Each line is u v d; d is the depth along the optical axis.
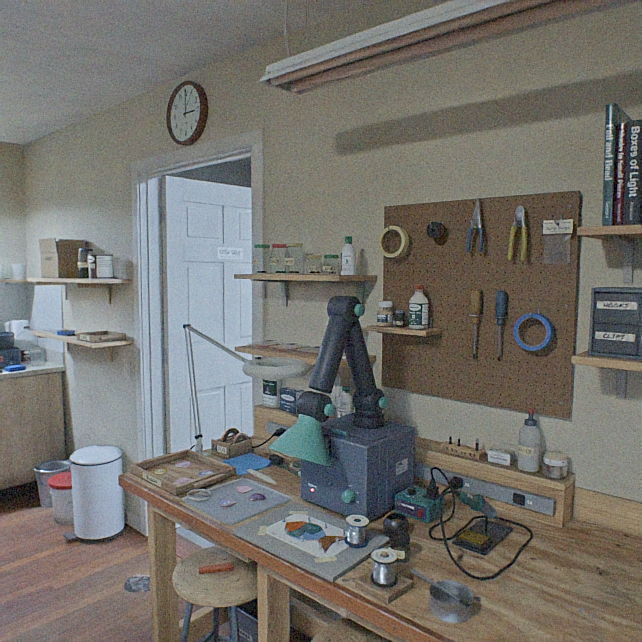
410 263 1.736
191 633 1.951
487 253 1.560
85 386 3.436
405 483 1.545
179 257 3.005
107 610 2.337
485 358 1.585
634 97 1.303
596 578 1.159
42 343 3.849
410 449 1.554
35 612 2.305
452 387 1.663
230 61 2.302
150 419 2.985
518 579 1.161
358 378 1.526
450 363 1.663
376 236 1.851
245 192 3.332
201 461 1.862
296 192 2.089
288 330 2.165
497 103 1.537
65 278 3.141
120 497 3.021
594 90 1.363
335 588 1.132
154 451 3.003
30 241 3.912
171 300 2.984
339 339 1.423
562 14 1.021
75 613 2.309
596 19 1.346
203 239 3.132
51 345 3.741
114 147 3.006
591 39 1.358
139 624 2.248
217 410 3.280
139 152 2.832
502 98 1.526
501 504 1.502
